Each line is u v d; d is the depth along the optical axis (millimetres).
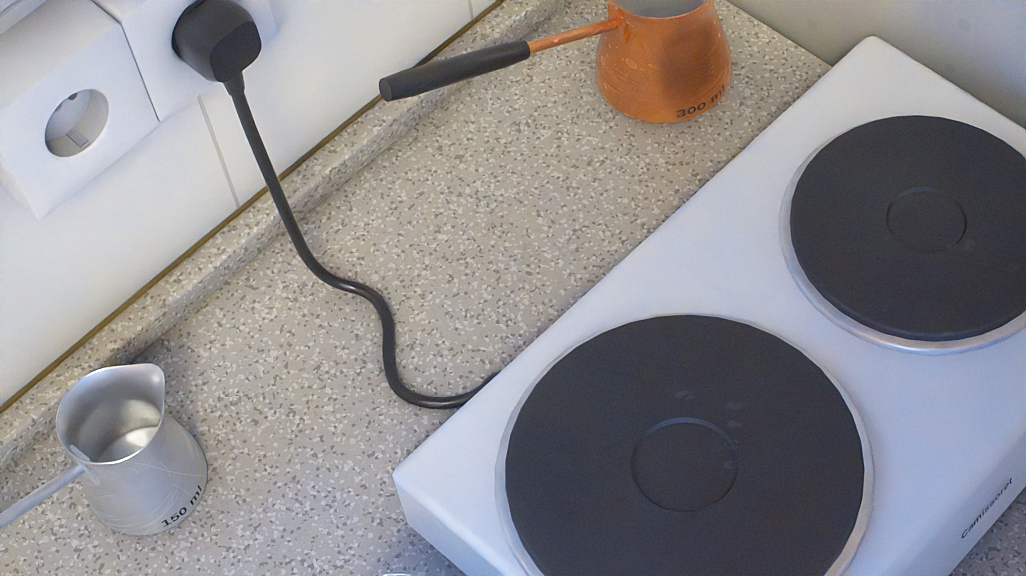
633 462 862
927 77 997
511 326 1006
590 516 845
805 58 1103
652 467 860
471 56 980
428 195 1065
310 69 1017
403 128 1088
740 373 884
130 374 922
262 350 1011
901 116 970
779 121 988
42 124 812
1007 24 988
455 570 922
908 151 955
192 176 991
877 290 905
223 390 997
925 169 947
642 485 855
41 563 942
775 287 924
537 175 1067
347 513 946
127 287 1004
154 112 870
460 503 866
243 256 1038
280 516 948
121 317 1005
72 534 951
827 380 877
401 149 1087
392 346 998
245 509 952
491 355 996
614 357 896
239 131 1000
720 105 1087
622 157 1070
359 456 966
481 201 1059
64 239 937
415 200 1064
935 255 915
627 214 1045
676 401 878
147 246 997
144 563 938
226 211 1035
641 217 1043
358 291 1020
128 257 989
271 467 966
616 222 1042
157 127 943
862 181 946
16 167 815
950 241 921
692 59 1048
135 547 944
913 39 1065
